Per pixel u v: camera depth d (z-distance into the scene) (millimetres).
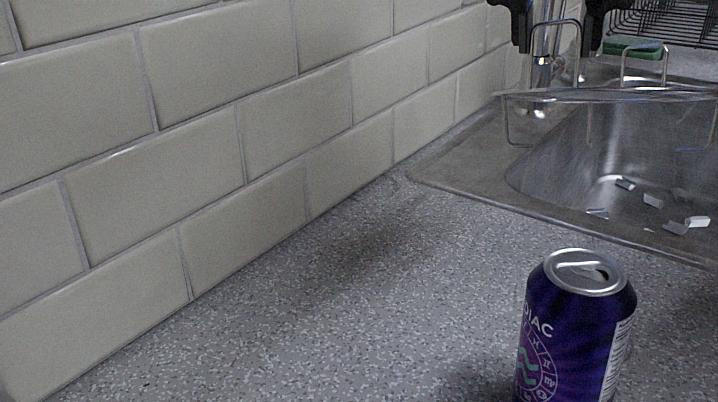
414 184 693
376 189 685
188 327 492
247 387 434
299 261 567
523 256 565
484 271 546
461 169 717
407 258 567
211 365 454
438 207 647
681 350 455
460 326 484
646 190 1011
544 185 831
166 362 458
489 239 591
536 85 828
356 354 460
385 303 511
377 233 605
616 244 578
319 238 600
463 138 792
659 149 1003
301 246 589
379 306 508
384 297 518
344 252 578
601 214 928
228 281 544
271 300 519
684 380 430
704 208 956
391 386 432
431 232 604
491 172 708
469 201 656
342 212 643
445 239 593
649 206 966
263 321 495
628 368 441
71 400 429
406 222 622
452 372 442
